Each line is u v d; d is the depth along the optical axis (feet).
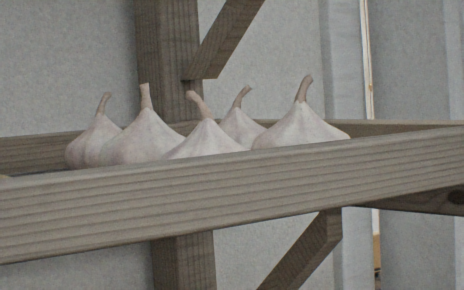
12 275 2.516
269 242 3.069
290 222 3.122
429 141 1.627
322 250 2.251
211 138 1.546
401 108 3.199
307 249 2.275
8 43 2.488
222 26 2.426
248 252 3.017
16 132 2.513
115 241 1.248
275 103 3.066
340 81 3.172
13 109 2.505
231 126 2.002
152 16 2.575
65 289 2.617
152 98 2.615
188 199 1.318
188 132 2.488
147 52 2.611
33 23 2.531
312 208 1.462
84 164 2.007
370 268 3.292
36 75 2.543
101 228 1.234
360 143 1.529
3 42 2.479
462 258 3.064
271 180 1.410
